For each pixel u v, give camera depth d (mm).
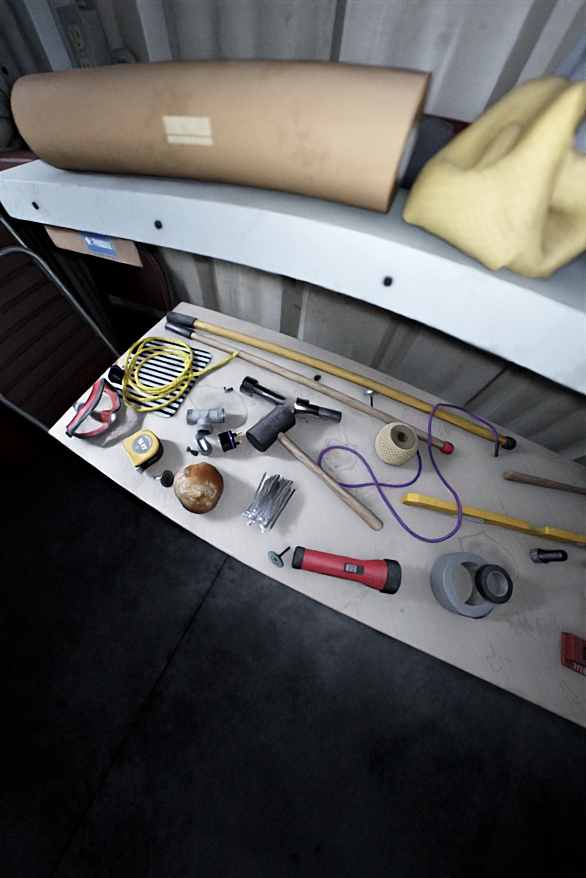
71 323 860
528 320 201
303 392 651
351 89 161
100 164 290
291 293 710
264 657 952
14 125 472
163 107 208
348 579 425
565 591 432
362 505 493
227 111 194
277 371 657
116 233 341
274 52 305
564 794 720
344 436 595
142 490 518
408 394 662
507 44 223
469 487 541
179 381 633
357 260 238
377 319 627
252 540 481
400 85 153
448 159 188
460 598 431
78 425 518
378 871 640
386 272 234
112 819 679
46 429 857
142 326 1063
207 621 1010
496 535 489
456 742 807
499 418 668
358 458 570
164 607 1027
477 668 375
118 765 750
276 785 746
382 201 214
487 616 415
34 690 838
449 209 179
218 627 1001
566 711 341
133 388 639
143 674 898
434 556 470
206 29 311
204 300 860
